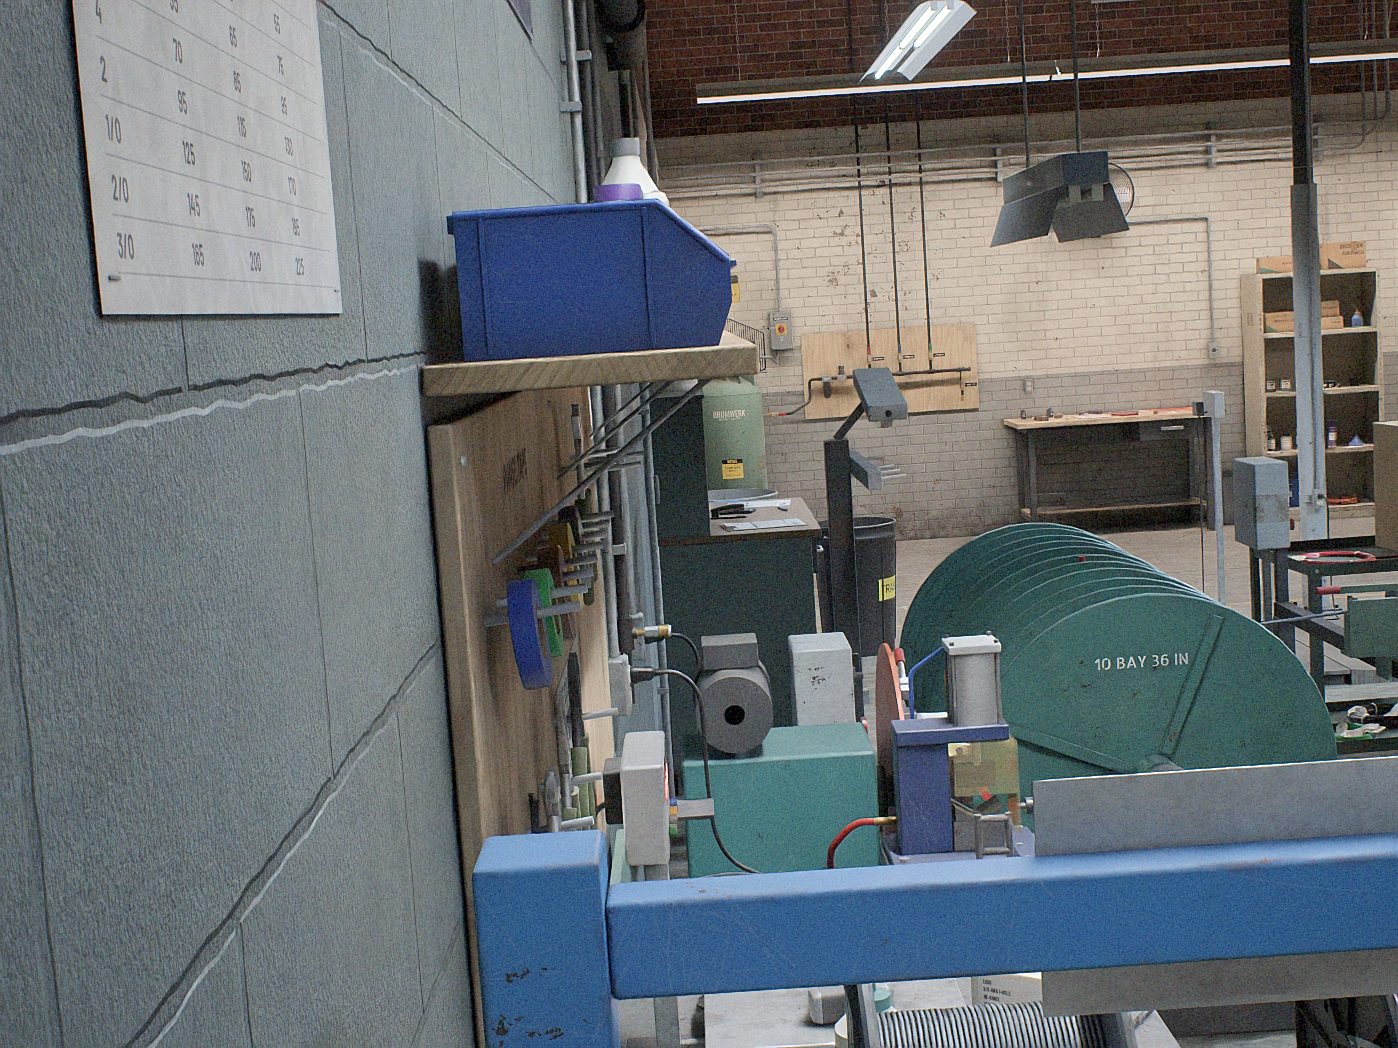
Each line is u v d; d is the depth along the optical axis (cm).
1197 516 1428.6
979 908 73.1
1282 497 643.1
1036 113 1393.5
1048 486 1425.3
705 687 361.7
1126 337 1412.8
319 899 88.6
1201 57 1258.4
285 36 92.9
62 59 59.1
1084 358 1414.4
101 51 62.5
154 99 68.6
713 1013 244.1
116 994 58.3
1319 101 1393.7
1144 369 1415.6
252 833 76.7
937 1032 93.8
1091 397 1417.8
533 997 72.4
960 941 73.2
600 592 308.6
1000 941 73.2
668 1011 247.1
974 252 1404.9
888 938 73.2
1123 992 76.7
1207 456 1364.2
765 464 1380.3
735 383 1358.9
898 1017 95.5
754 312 1409.1
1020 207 726.0
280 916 80.6
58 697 54.9
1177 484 1425.7
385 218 122.1
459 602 134.3
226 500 76.1
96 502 59.6
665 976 73.3
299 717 86.9
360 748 101.4
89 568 58.5
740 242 1403.1
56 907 53.6
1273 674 469.8
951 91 1391.4
